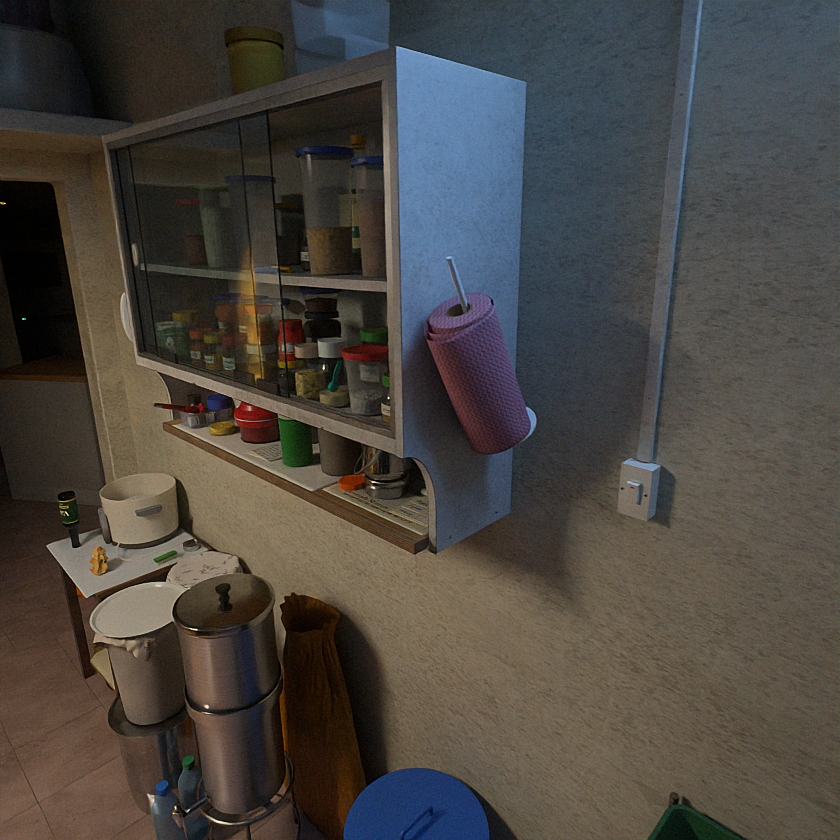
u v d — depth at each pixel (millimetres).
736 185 846
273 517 2005
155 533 2366
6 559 3537
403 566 1569
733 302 881
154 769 1903
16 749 2233
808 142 778
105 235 2487
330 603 1868
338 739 1756
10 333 4879
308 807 1934
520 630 1325
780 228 820
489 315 897
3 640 2833
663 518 1032
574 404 1105
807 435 852
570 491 1153
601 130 961
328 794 1825
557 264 1067
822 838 961
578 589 1190
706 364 927
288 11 1414
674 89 874
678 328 944
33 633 2880
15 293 6187
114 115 2183
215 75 1680
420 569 1523
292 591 2025
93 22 2138
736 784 1044
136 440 2760
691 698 1069
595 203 994
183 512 2552
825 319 807
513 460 1235
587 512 1137
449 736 1590
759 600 948
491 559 1340
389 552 1598
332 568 1815
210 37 1657
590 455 1105
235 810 1641
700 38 837
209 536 2414
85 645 2552
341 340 1170
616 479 1078
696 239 898
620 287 996
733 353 896
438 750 1639
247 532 2166
